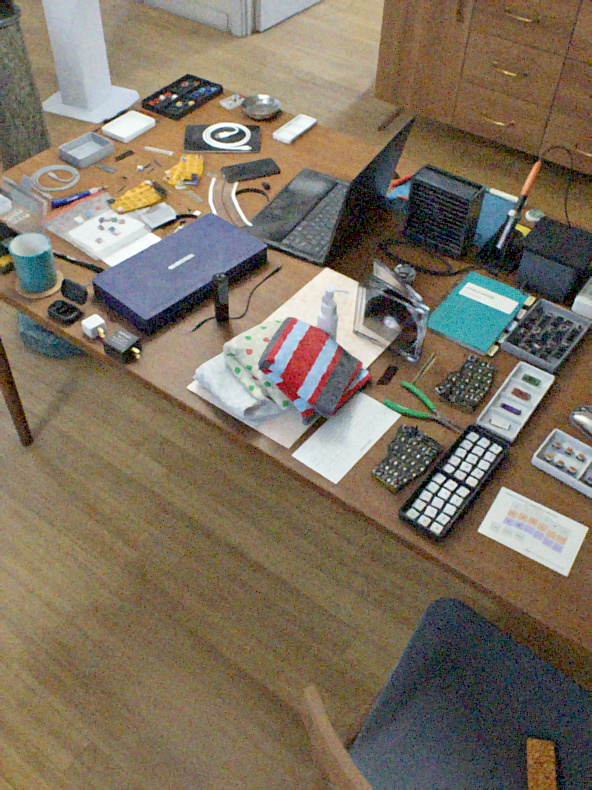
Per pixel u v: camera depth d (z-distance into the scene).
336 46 4.228
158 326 1.553
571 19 2.780
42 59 4.037
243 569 2.043
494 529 1.257
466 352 1.536
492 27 2.967
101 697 1.807
